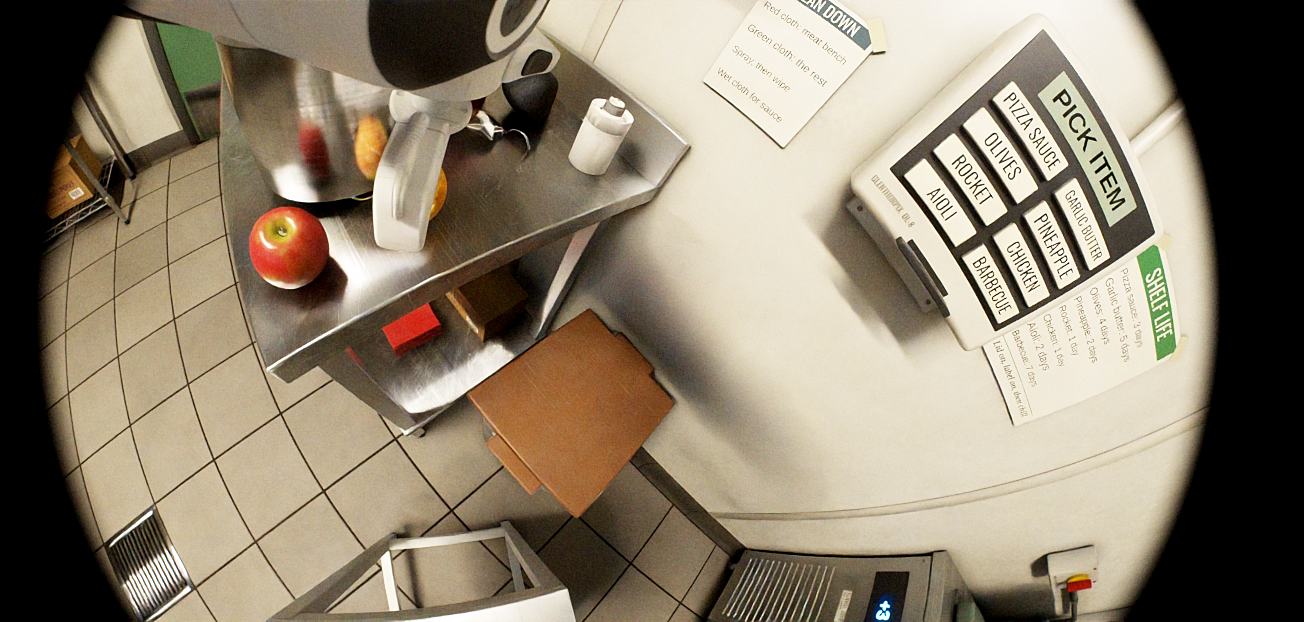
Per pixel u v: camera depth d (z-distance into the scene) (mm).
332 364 263
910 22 201
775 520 809
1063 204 126
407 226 171
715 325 614
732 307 568
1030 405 257
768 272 490
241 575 344
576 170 444
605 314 823
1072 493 207
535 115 436
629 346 699
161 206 539
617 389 631
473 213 321
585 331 667
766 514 817
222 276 668
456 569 696
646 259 644
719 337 622
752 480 781
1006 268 189
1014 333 257
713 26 342
